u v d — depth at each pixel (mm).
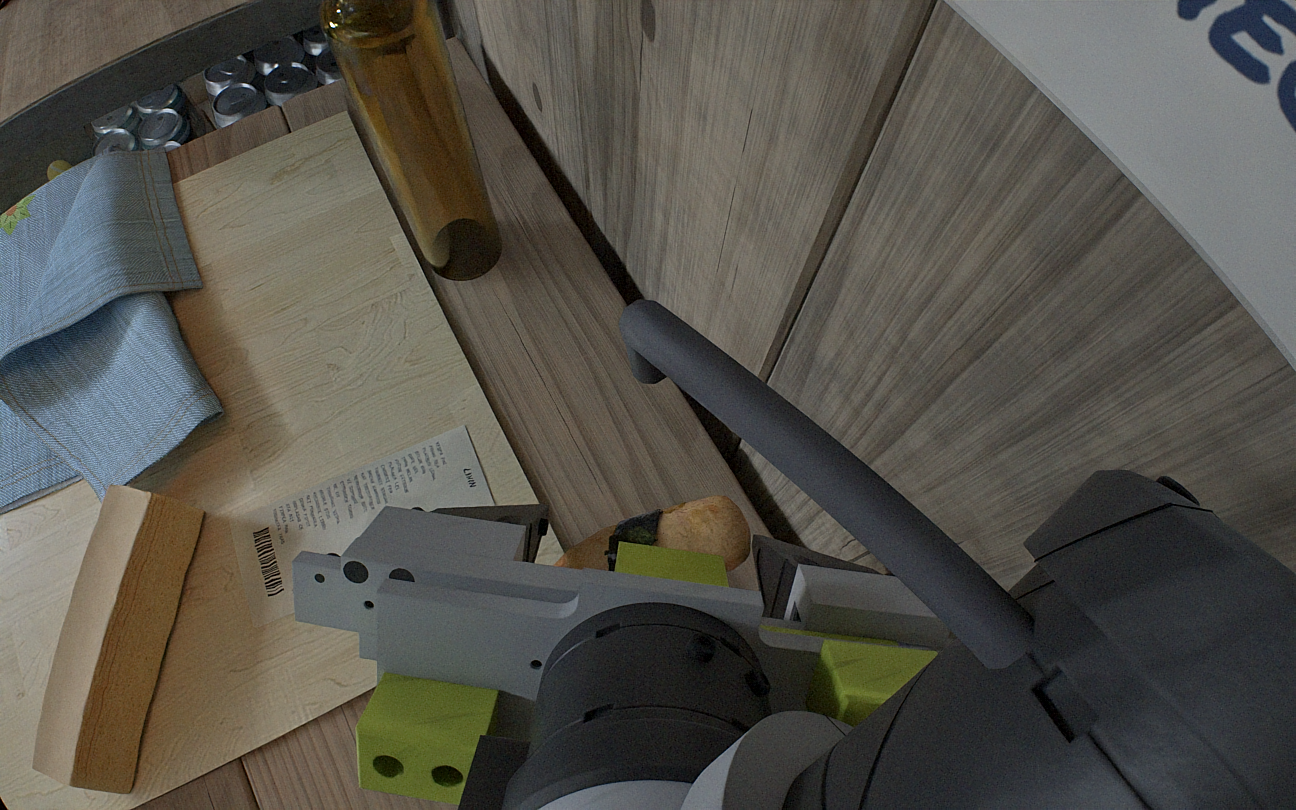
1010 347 161
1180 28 90
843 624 181
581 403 388
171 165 450
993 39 123
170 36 454
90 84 443
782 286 255
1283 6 73
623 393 391
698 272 326
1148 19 94
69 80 433
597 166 393
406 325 400
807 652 159
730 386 67
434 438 371
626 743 111
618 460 375
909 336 197
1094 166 118
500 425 380
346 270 414
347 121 465
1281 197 88
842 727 92
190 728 304
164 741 301
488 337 402
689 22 225
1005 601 56
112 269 373
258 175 443
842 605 180
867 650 156
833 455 63
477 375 392
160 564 316
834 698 145
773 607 220
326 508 353
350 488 358
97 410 361
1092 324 136
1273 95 82
